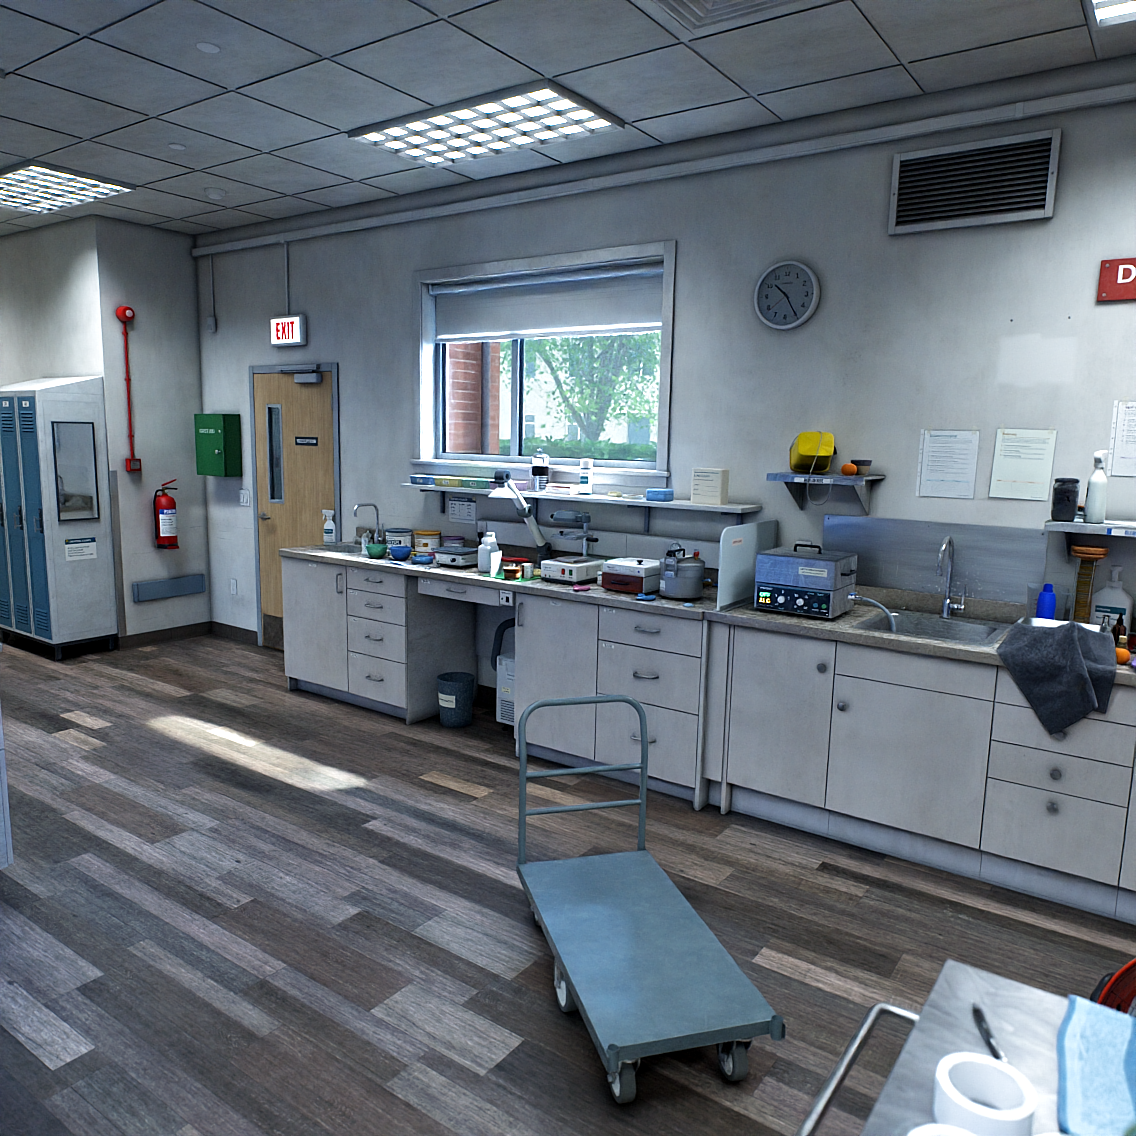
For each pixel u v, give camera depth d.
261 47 3.311
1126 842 3.014
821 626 3.545
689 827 3.775
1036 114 3.397
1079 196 3.368
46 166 4.864
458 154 4.540
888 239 3.784
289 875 3.299
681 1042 2.150
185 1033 2.431
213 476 6.846
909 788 3.421
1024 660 3.091
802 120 3.936
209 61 3.449
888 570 3.940
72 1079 2.252
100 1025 2.456
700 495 4.251
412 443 5.564
